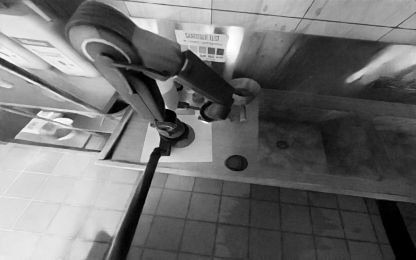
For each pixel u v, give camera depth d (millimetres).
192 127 558
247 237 1057
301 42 433
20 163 1249
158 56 127
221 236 1054
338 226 1116
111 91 521
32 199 1119
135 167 462
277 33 414
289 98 668
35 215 1069
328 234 1088
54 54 437
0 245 978
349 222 1133
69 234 1022
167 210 1121
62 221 1058
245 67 566
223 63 559
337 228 1109
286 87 664
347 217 1149
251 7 369
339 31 403
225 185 1230
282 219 1123
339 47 434
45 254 965
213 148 528
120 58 120
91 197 1143
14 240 993
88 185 1185
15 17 337
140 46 121
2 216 1058
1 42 436
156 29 447
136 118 579
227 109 244
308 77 581
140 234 1039
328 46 435
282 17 384
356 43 416
